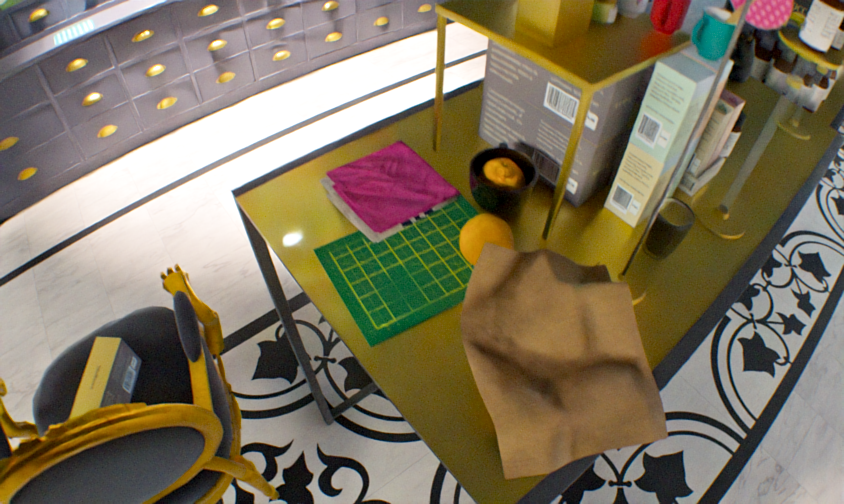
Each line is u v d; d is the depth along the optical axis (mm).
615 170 742
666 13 553
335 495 1439
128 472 759
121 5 2090
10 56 1852
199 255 2046
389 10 3005
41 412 1072
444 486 1459
